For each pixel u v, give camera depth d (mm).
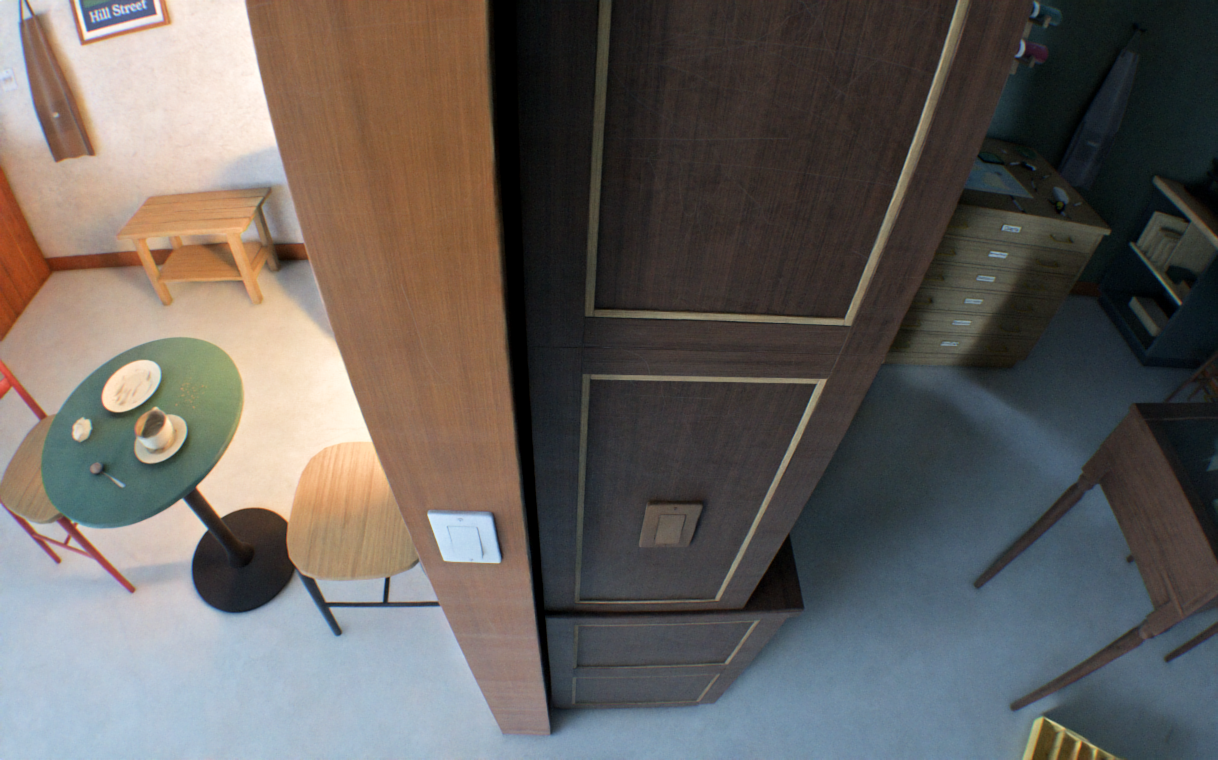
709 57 366
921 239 467
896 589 1903
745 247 478
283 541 1866
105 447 1222
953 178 424
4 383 1439
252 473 2056
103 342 2446
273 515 1930
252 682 1556
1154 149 2424
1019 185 2154
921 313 2380
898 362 2634
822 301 520
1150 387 2669
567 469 688
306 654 1642
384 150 339
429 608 1789
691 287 507
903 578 1931
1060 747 1444
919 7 333
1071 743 1484
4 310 2412
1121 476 1271
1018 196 2084
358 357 464
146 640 1579
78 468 1172
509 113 470
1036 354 2768
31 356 2348
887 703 1637
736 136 408
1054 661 1698
